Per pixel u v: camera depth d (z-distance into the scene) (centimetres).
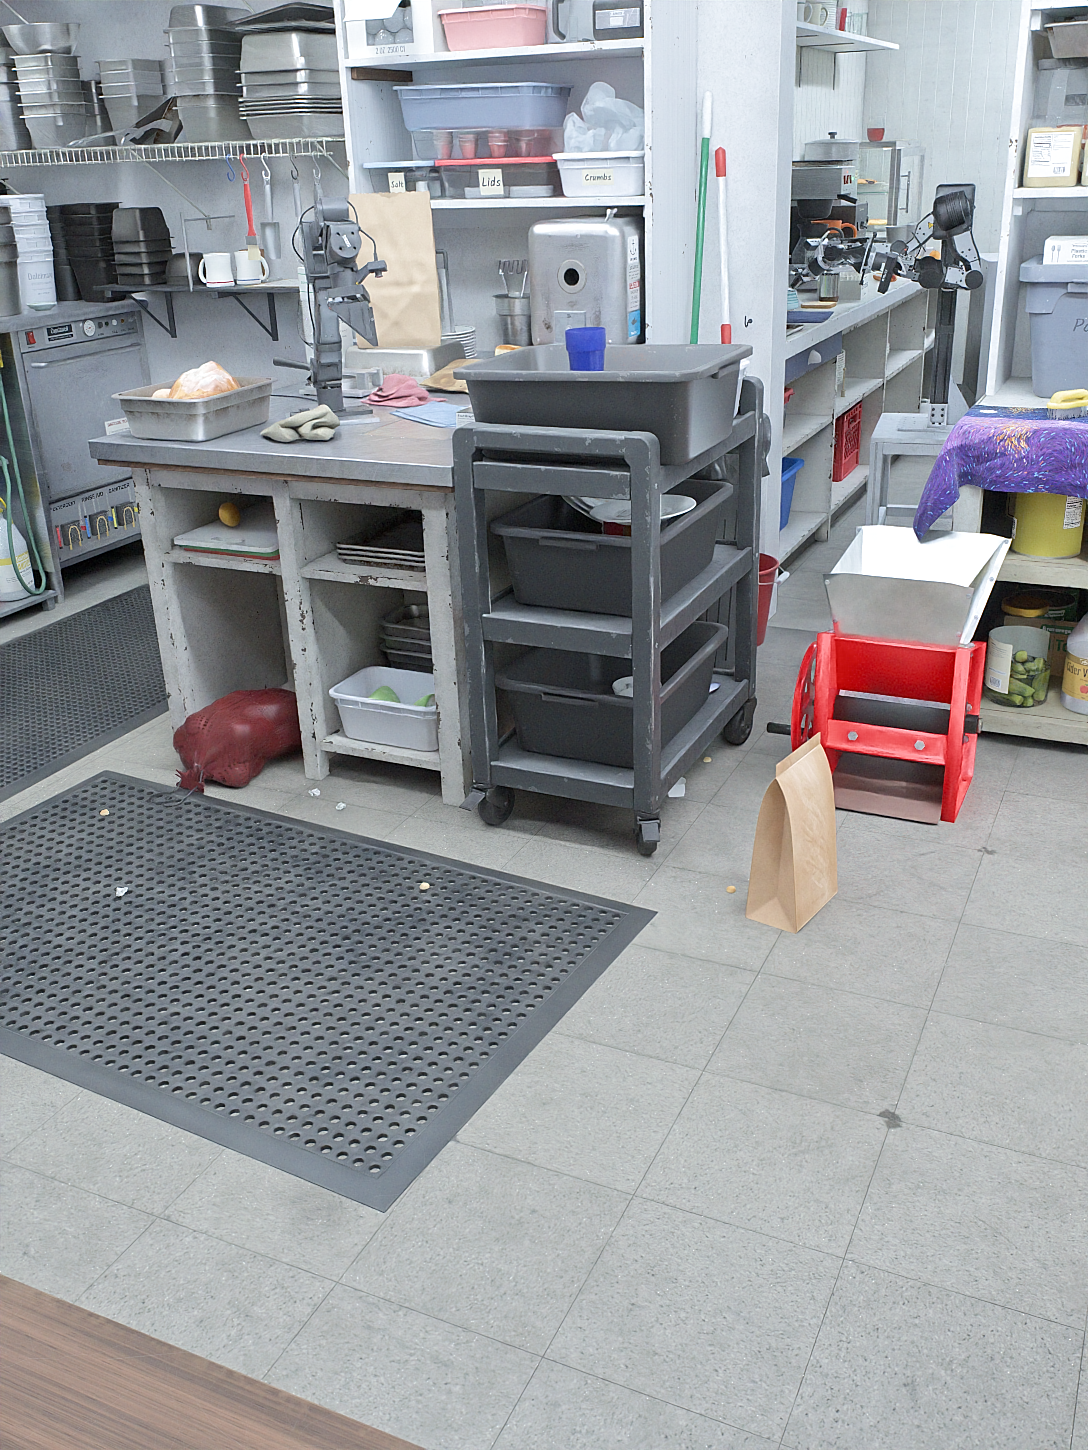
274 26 376.9
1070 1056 217.8
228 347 463.1
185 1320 174.1
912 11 693.8
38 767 333.9
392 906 266.7
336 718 327.9
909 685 292.5
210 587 340.3
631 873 277.3
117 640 421.1
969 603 274.5
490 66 387.1
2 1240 188.2
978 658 302.8
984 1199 189.2
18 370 426.9
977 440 299.5
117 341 464.0
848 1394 160.6
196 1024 232.6
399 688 328.8
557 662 313.5
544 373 252.8
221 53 395.2
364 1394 162.8
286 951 252.8
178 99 399.1
